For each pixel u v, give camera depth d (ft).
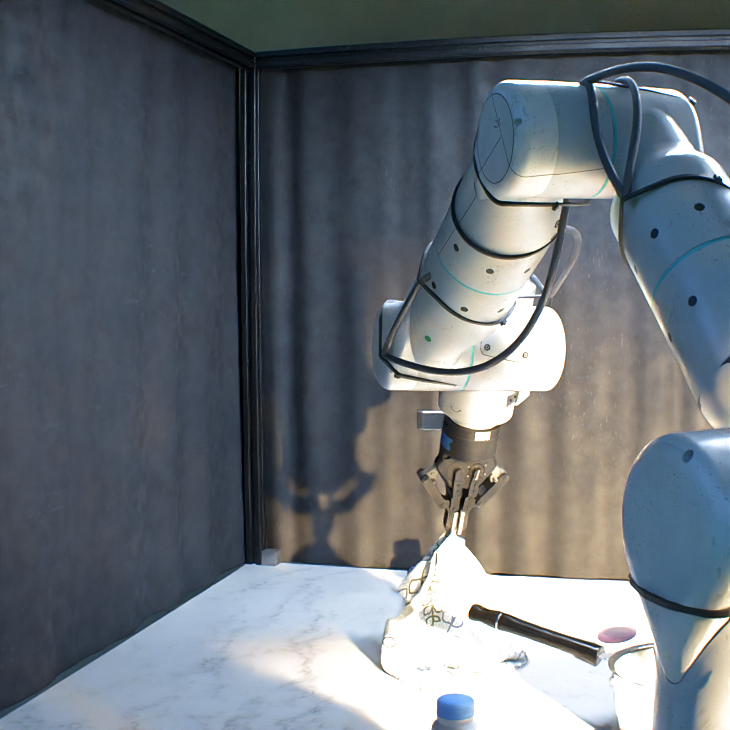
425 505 6.557
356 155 6.515
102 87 5.013
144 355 5.544
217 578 7.265
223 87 6.420
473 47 6.177
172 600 5.793
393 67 6.435
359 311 6.575
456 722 3.453
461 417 4.527
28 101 4.392
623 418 6.217
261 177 6.683
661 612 2.156
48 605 4.593
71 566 4.817
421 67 6.383
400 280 6.516
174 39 5.724
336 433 6.684
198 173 6.105
